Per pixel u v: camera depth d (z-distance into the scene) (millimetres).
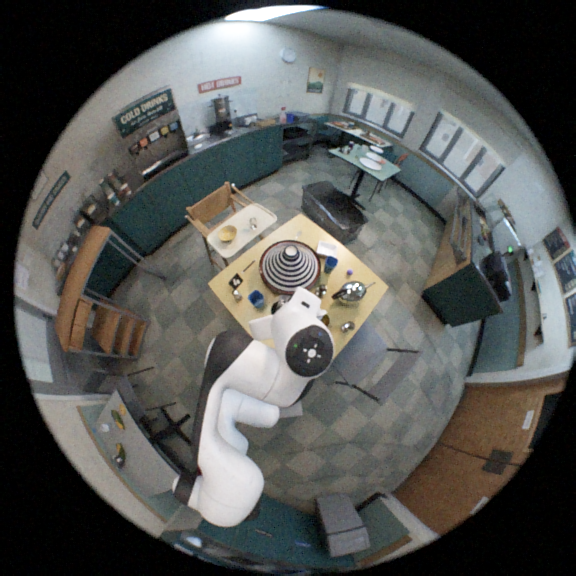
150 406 1058
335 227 1647
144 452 399
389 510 468
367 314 840
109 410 438
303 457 1075
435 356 1497
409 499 535
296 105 1748
